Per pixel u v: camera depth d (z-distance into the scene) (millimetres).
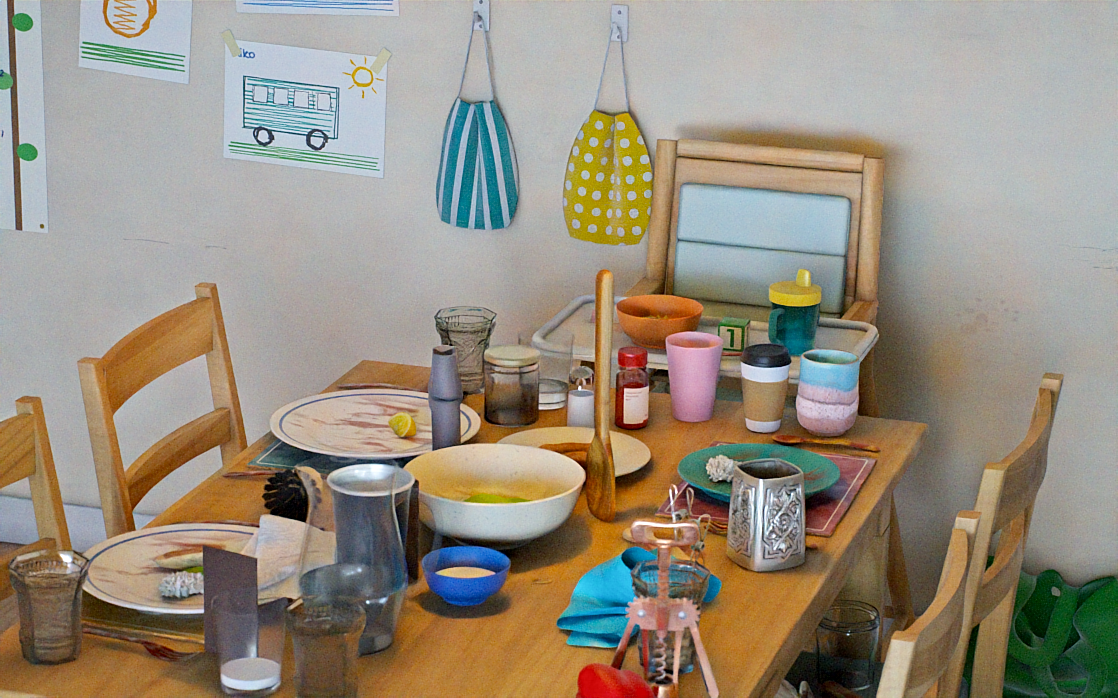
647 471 3814
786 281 4410
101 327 5460
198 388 5434
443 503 3478
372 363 4228
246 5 5196
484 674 3193
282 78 5213
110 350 3871
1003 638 3892
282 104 5227
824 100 4929
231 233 5327
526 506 3470
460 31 5090
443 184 5144
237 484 3744
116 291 5430
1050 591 5042
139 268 5403
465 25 5084
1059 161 4837
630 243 5042
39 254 5458
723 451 3826
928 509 5069
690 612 3092
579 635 3288
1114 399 4918
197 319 4086
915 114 4888
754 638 3299
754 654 3256
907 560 5106
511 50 5071
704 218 4747
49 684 3151
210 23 5228
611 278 3551
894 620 4869
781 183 4722
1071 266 4878
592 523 3633
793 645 3557
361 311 5291
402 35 5124
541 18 5039
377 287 5269
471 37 5066
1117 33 4752
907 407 5030
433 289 5237
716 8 4942
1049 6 4773
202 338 4104
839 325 4517
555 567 3492
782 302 4352
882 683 2979
